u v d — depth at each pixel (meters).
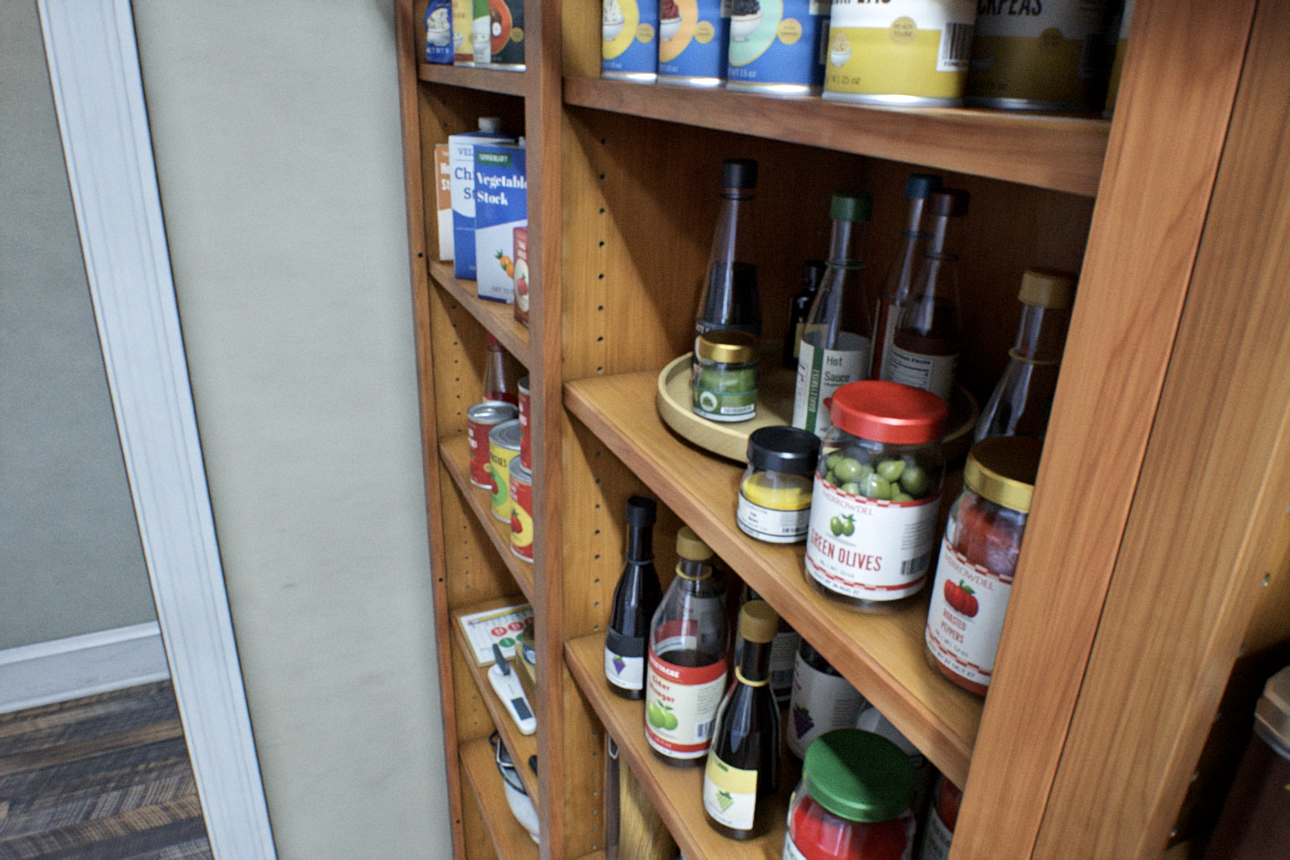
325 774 1.691
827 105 0.453
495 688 1.424
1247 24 0.243
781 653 0.870
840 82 0.469
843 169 0.938
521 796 1.458
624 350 0.906
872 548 0.507
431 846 1.868
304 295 1.360
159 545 1.390
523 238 1.016
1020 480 0.416
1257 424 0.257
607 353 0.899
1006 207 0.782
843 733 0.639
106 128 1.158
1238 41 0.246
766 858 0.738
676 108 0.597
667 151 0.847
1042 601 0.341
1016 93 0.488
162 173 1.220
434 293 1.426
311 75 1.255
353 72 1.276
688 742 0.809
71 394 2.361
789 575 0.568
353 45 1.263
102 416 2.414
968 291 0.838
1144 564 0.298
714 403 0.735
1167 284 0.277
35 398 2.327
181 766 2.403
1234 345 0.260
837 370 0.667
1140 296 0.286
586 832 1.138
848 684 0.773
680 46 0.625
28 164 2.135
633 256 0.872
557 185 0.801
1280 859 0.306
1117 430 0.301
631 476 0.966
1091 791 0.330
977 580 0.436
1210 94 0.256
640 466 0.735
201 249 1.276
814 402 0.682
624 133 0.823
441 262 1.345
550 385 0.871
